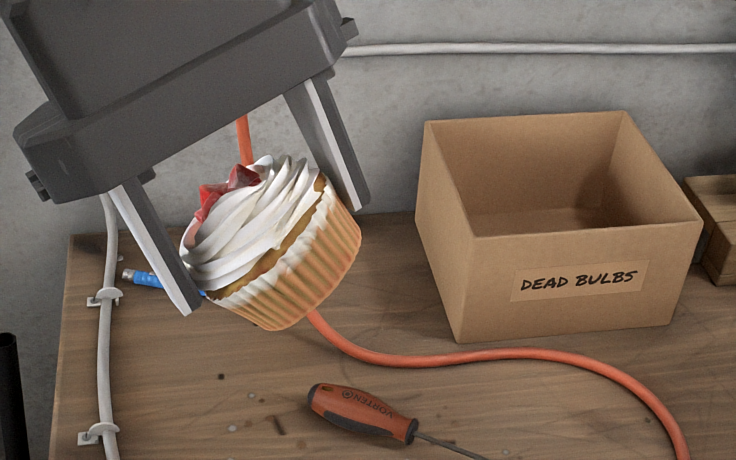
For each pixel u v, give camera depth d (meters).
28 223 0.786
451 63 0.762
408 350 0.712
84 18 0.301
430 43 0.741
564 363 0.711
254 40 0.325
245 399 0.668
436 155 0.738
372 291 0.760
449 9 0.732
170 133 0.320
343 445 0.642
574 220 0.837
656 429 0.667
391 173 0.819
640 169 0.772
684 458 0.638
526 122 0.784
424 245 0.800
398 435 0.632
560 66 0.782
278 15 0.328
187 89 0.319
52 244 0.803
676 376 0.706
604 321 0.731
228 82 0.325
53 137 0.310
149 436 0.639
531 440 0.653
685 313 0.759
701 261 0.805
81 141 0.308
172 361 0.691
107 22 0.305
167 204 0.798
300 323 0.728
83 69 0.305
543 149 0.805
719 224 0.776
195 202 0.802
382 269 0.780
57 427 0.640
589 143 0.809
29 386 0.899
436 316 0.742
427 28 0.739
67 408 0.653
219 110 0.326
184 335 0.712
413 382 0.688
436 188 0.746
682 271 0.712
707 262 0.795
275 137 0.776
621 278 0.705
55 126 0.315
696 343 0.734
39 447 0.953
